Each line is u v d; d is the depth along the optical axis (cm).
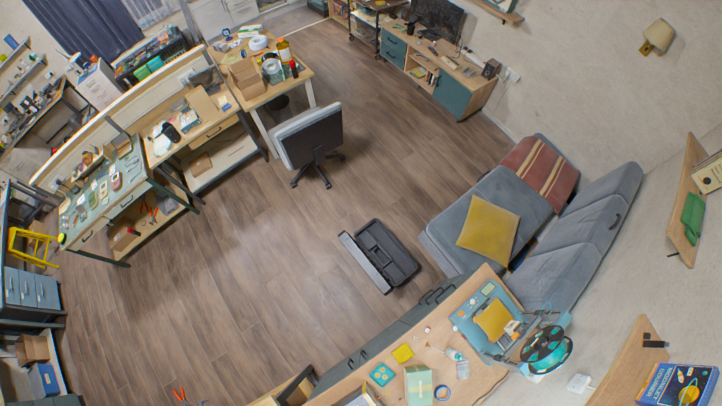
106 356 153.1
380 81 270.4
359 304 183.3
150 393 146.1
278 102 237.1
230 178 223.1
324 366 165.3
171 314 174.3
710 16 49.0
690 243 52.9
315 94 262.3
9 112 153.4
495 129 247.0
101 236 197.9
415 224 207.3
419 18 222.6
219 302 180.7
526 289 121.3
